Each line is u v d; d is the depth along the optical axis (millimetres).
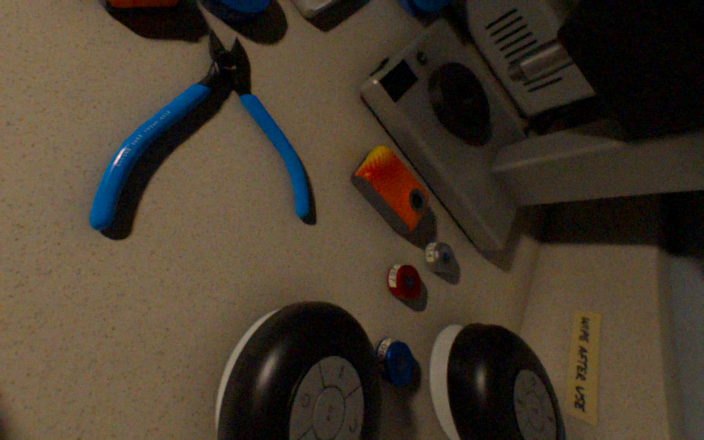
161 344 196
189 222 218
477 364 259
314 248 261
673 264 362
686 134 260
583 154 303
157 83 232
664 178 282
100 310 187
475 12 461
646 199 409
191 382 199
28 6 210
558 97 465
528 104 491
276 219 250
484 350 264
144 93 226
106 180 193
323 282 258
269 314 229
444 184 331
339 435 178
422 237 329
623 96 258
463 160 347
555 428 265
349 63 342
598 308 341
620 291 343
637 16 231
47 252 183
